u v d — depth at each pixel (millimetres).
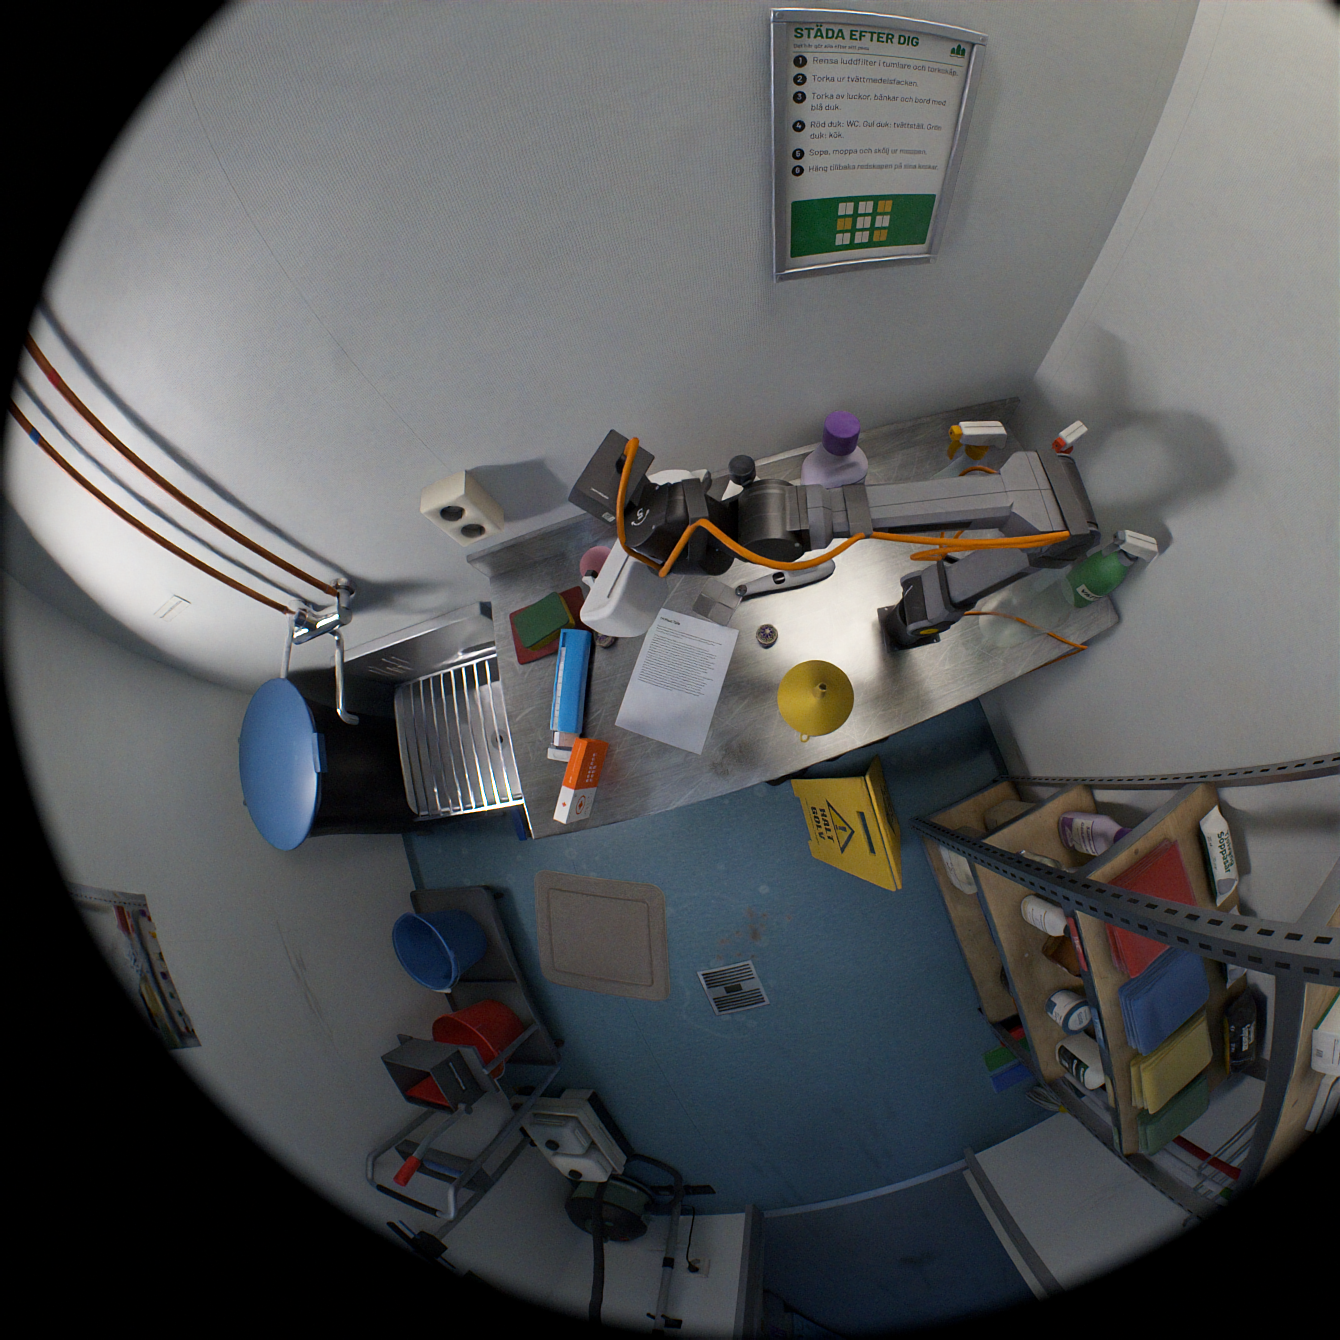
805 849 1365
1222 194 286
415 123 182
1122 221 464
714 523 380
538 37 168
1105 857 536
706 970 1177
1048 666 1059
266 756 612
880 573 793
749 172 350
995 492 361
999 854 775
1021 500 355
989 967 1077
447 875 1247
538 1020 946
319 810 628
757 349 572
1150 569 669
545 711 693
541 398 512
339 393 356
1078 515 342
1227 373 412
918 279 533
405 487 528
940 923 1237
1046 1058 619
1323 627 335
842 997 1132
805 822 1403
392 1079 439
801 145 332
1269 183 211
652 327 486
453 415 471
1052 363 756
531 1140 607
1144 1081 269
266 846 606
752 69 252
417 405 431
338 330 298
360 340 323
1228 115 199
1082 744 966
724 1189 655
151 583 308
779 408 695
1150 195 392
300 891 644
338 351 316
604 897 1269
